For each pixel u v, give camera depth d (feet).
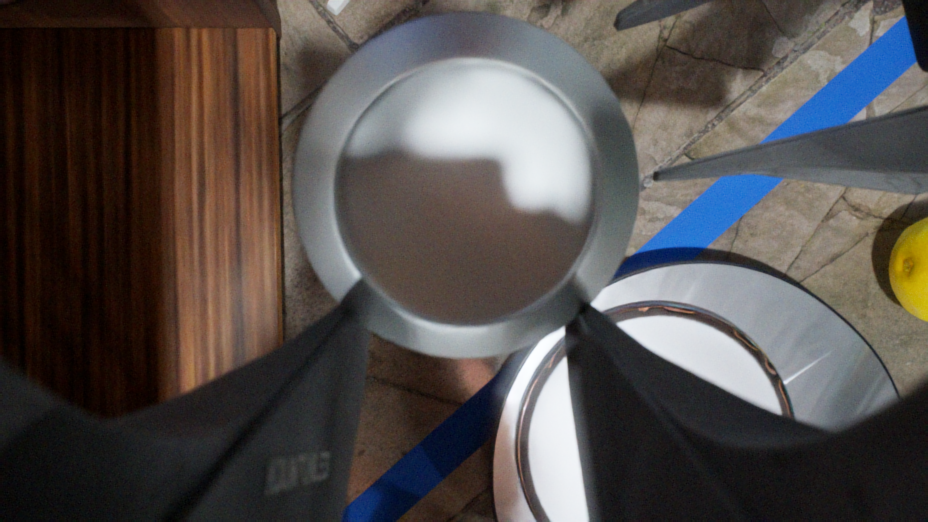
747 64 1.411
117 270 1.274
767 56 1.413
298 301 1.377
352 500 1.389
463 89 0.416
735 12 1.408
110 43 1.267
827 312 1.324
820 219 1.424
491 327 0.438
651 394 0.310
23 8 1.162
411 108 0.418
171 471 0.206
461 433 1.396
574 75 0.417
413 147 0.427
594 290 0.449
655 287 1.307
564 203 0.432
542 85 0.412
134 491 0.184
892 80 1.426
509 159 0.431
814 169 0.733
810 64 1.418
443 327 0.437
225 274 1.284
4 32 1.257
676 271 1.308
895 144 0.571
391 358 1.387
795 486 0.184
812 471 0.175
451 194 0.435
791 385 1.323
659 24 1.401
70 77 1.264
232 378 0.322
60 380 1.273
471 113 0.423
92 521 0.165
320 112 0.422
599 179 0.421
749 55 1.411
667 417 0.287
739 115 1.412
